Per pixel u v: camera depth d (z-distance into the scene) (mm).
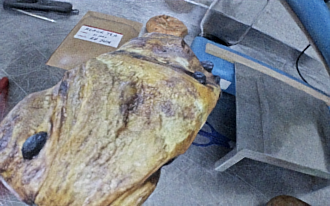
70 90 132
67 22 391
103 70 145
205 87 176
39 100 130
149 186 130
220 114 357
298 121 313
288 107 327
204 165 288
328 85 581
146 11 503
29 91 273
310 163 264
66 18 398
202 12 496
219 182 278
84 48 322
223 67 349
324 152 289
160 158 129
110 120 126
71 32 366
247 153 234
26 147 106
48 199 103
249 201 271
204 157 296
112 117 127
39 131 116
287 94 350
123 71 151
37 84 284
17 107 125
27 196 103
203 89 173
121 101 134
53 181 105
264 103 294
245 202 269
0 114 238
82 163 112
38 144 109
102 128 123
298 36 506
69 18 401
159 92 154
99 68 146
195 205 248
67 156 111
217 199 261
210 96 179
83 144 116
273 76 372
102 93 132
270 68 403
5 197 184
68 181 107
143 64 157
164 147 133
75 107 126
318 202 301
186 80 164
